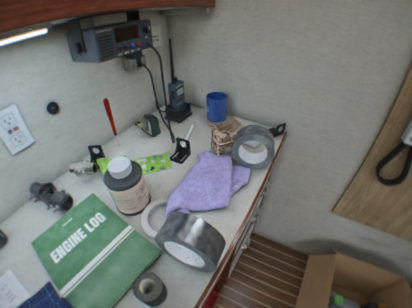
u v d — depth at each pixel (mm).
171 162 584
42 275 306
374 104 511
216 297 912
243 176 517
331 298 669
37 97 406
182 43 736
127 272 320
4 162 371
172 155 604
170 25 710
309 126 675
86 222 397
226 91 771
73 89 491
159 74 790
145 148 637
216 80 764
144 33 417
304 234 1006
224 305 892
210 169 526
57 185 501
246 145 650
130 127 740
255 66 654
